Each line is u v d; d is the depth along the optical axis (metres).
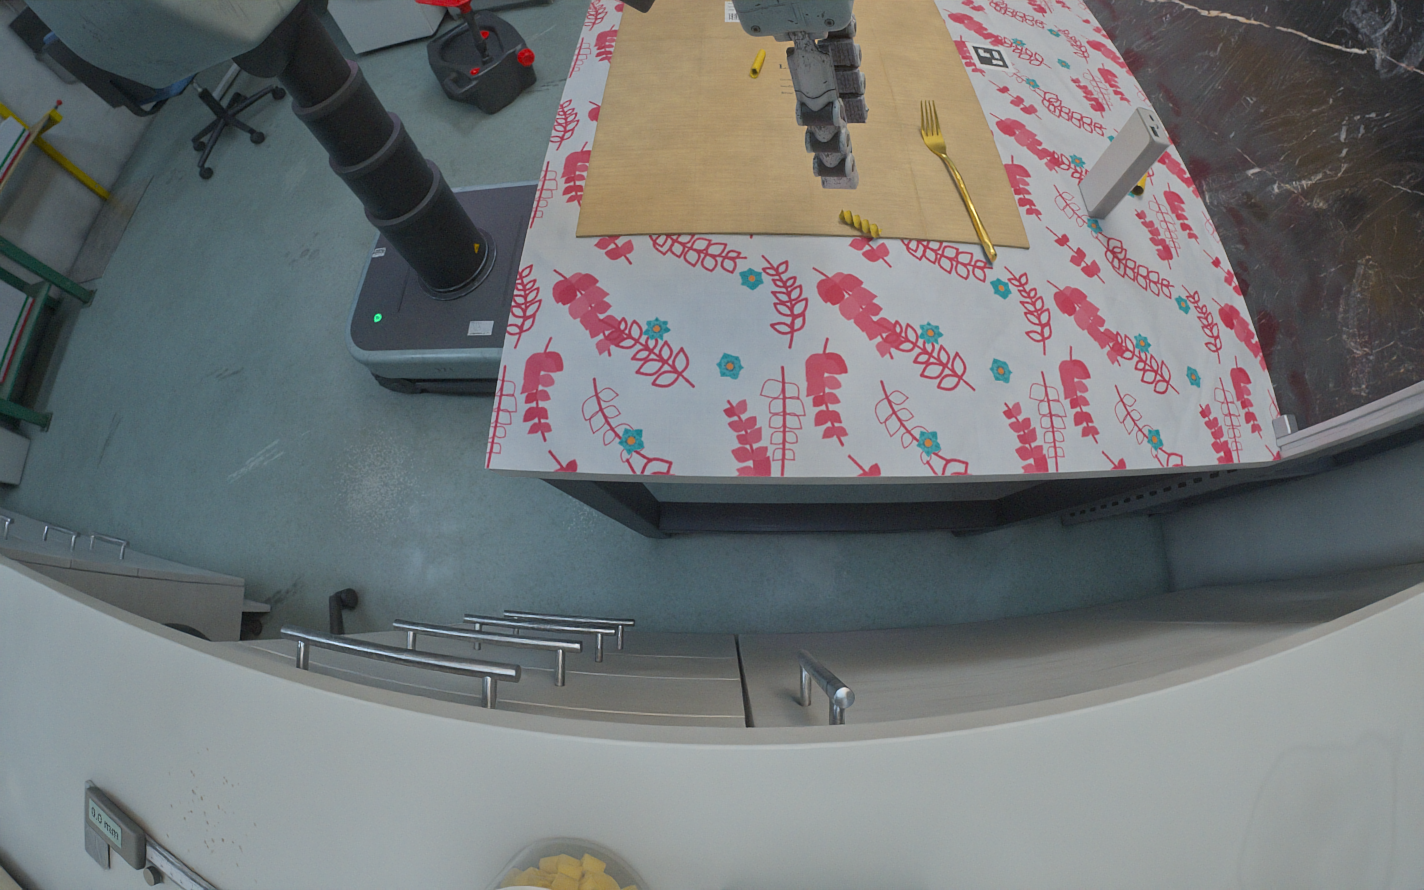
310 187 1.535
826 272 0.409
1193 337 0.377
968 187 0.432
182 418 1.250
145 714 0.186
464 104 1.609
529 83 1.598
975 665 0.480
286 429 1.218
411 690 0.345
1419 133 0.169
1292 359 0.330
